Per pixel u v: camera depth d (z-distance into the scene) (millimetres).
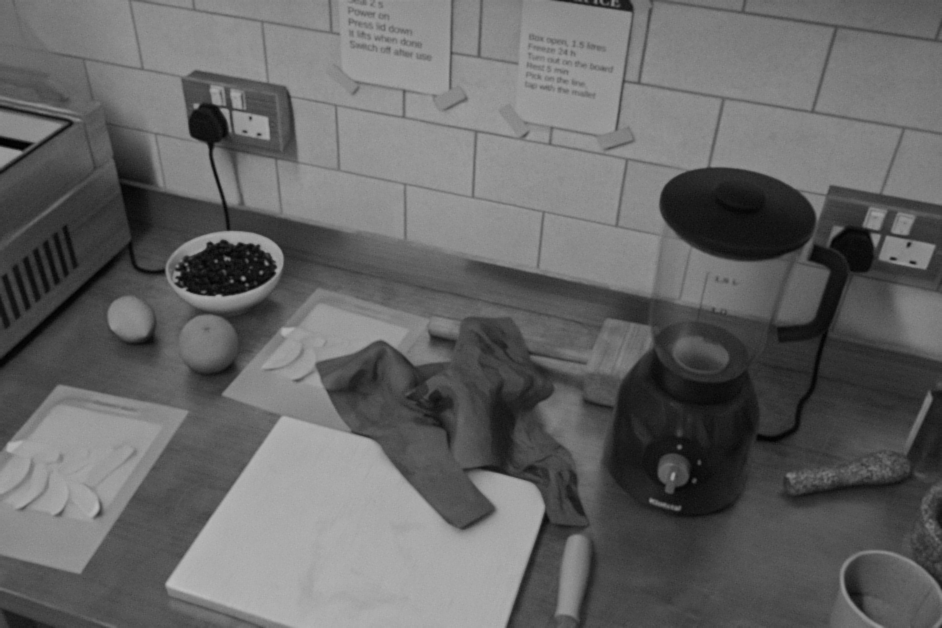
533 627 950
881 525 1068
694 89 1121
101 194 1337
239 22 1266
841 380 1255
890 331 1227
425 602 946
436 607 942
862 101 1067
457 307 1357
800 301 1244
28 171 1186
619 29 1101
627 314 1303
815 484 1084
